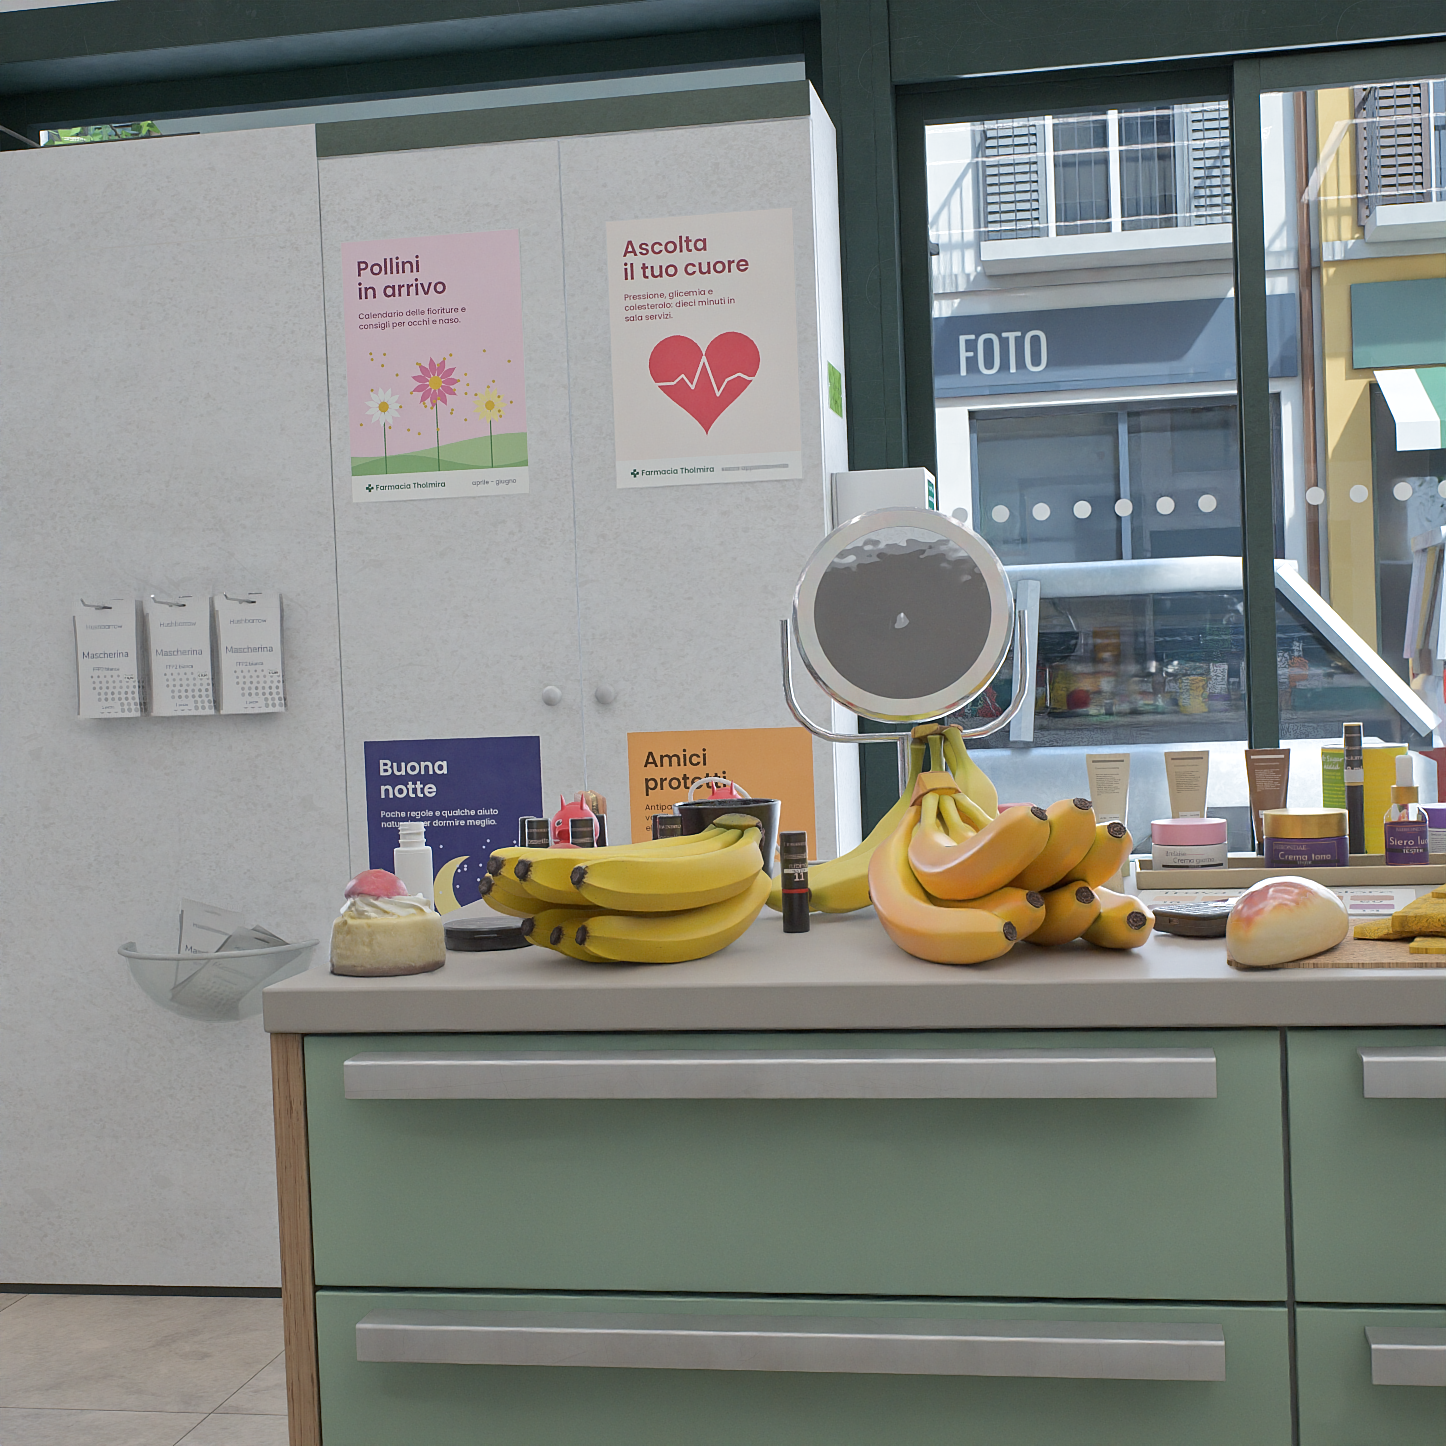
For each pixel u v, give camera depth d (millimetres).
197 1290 3763
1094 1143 1296
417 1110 1374
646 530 3555
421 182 3600
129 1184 3774
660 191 3526
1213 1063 1248
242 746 3701
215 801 3714
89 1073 3779
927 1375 1321
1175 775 1897
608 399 3557
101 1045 3773
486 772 3621
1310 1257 1276
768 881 1479
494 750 3617
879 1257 1323
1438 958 1289
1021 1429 1312
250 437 3674
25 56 4081
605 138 3539
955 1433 1319
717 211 3510
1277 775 1873
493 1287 1370
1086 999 1284
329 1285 1392
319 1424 1398
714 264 3513
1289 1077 1274
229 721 3703
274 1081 1391
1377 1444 1273
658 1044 1343
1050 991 1287
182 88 4250
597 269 3551
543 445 3581
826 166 3657
